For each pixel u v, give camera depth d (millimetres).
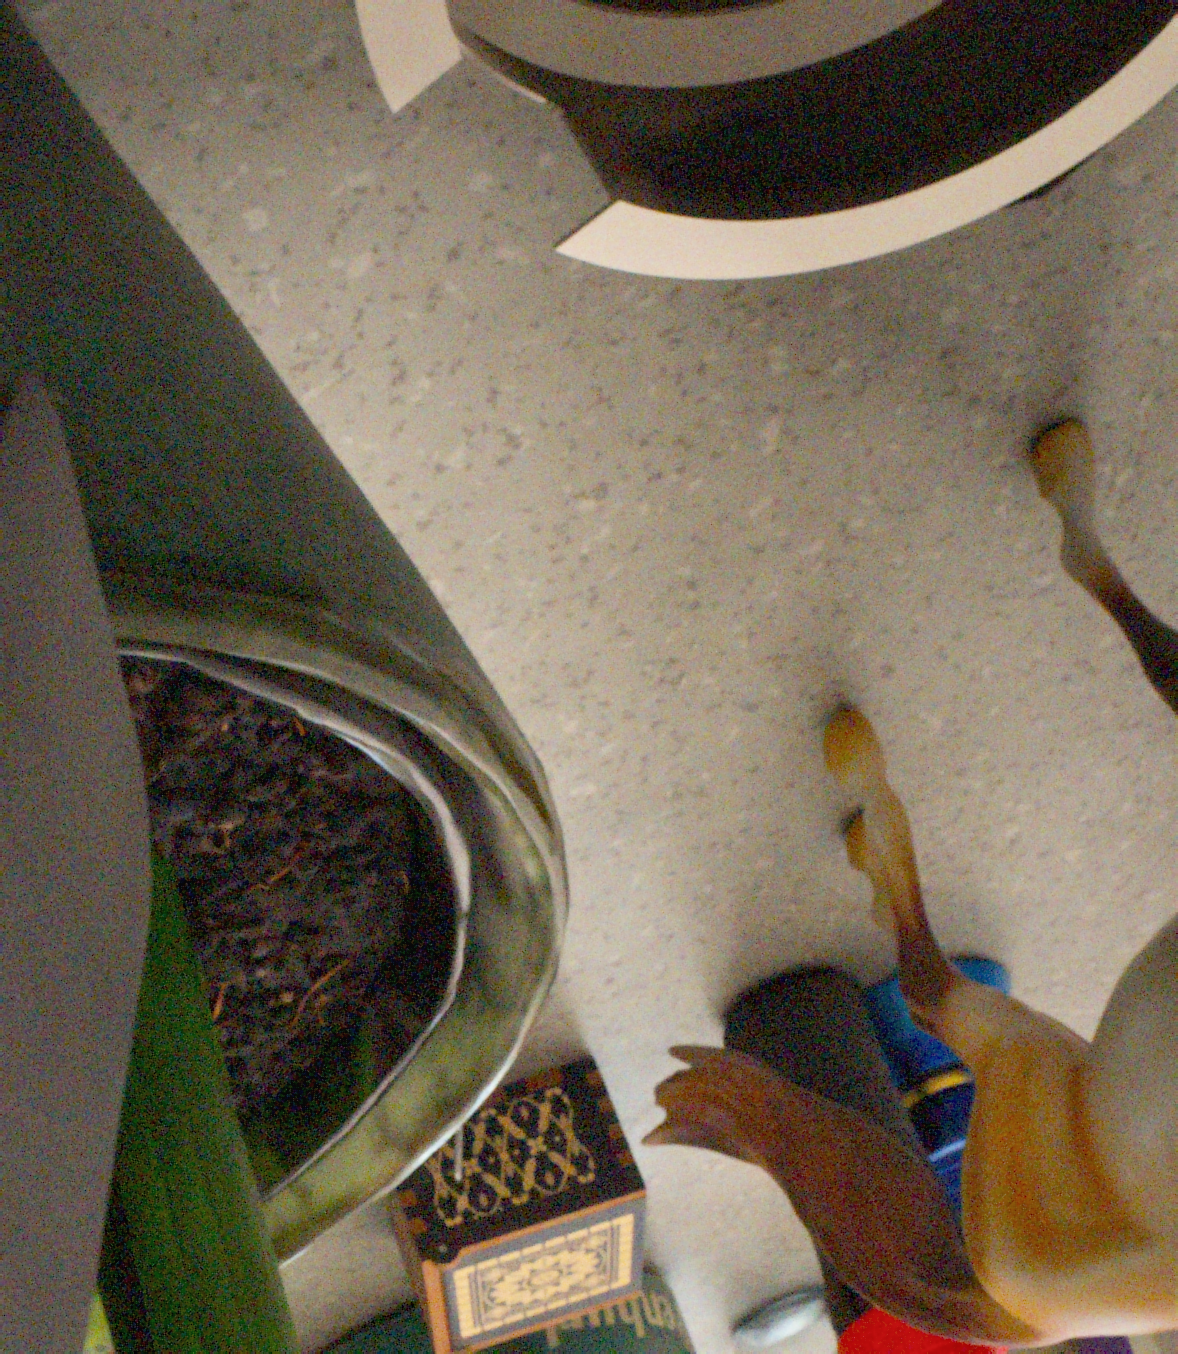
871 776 417
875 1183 430
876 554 384
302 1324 613
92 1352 260
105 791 77
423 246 298
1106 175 314
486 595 367
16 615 66
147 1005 185
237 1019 225
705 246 183
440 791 190
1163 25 171
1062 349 347
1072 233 324
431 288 305
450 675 174
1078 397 359
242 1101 242
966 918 513
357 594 168
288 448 181
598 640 386
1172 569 410
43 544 69
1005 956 536
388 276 301
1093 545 366
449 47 159
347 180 284
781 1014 507
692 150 186
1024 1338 405
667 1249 639
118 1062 77
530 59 184
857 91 188
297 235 291
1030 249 325
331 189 285
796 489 363
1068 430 363
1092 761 466
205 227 286
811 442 354
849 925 500
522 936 210
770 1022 508
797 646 402
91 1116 73
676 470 352
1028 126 180
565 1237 518
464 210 294
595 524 359
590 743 412
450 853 199
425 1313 553
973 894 503
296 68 266
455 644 180
